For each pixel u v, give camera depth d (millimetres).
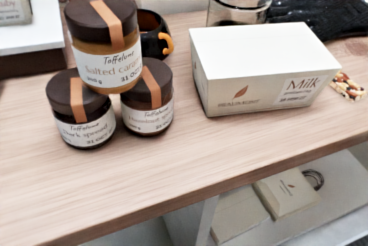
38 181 368
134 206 354
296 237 1158
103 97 353
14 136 411
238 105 446
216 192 404
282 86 428
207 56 416
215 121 453
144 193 366
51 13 515
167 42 496
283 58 424
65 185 367
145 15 547
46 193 358
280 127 453
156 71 379
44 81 488
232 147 422
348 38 637
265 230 1040
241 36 455
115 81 324
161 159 401
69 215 342
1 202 347
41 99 461
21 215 338
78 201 354
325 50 444
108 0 306
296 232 1042
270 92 434
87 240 356
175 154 408
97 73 313
